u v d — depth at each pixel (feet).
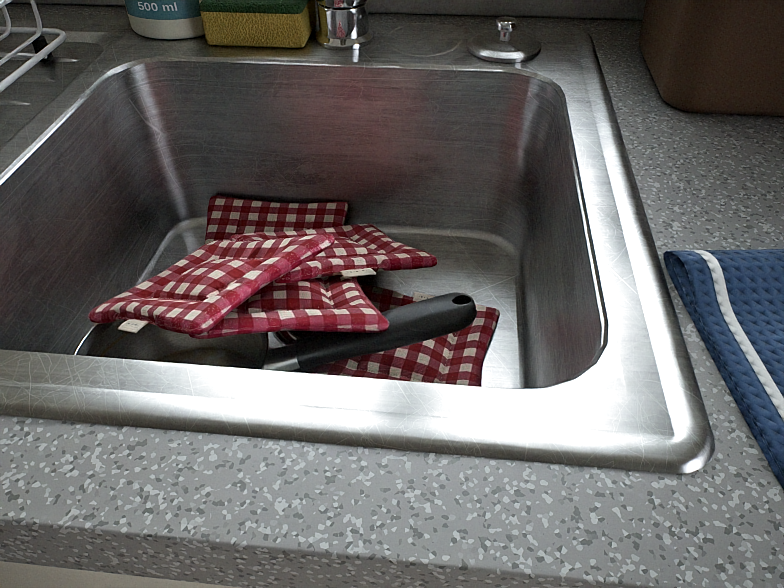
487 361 1.790
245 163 2.147
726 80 1.575
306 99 1.984
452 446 0.916
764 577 0.785
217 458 0.918
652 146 1.540
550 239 1.646
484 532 0.832
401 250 1.812
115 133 1.911
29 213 1.552
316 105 1.993
